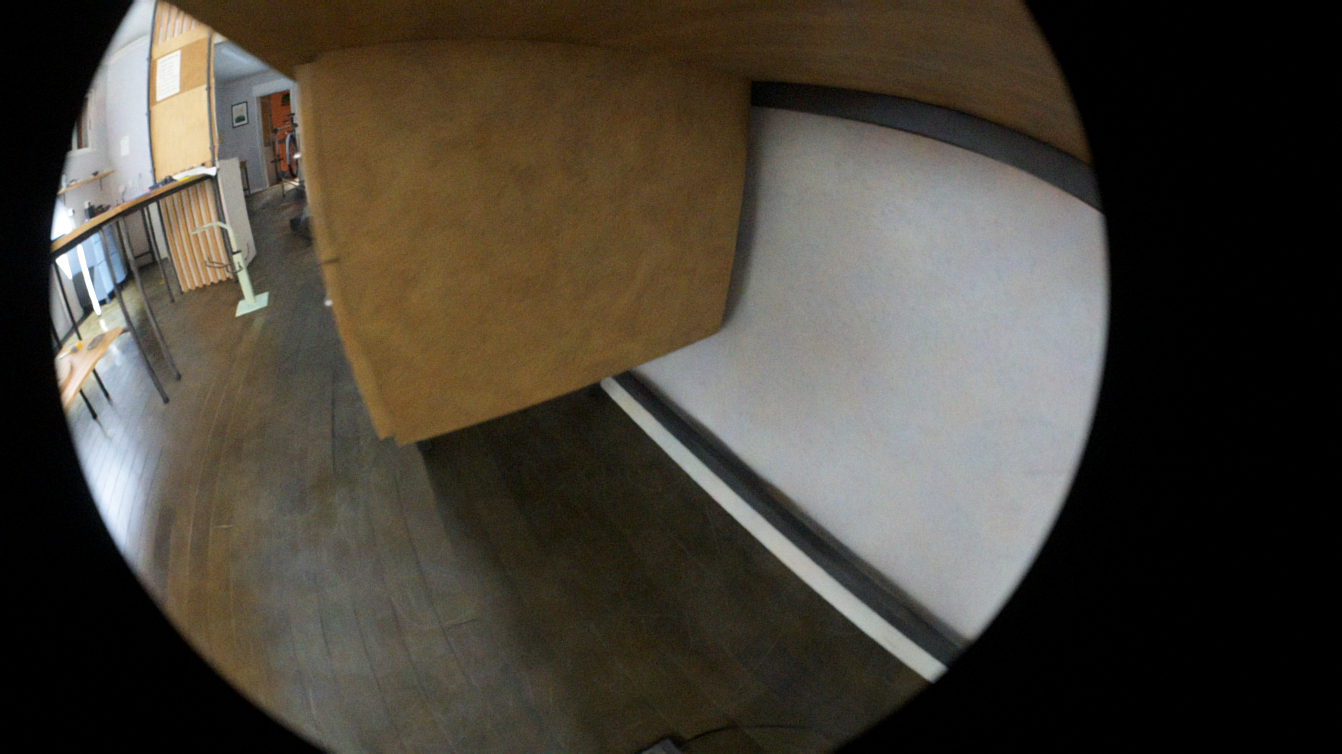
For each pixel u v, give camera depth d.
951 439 0.288
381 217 0.268
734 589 0.524
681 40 0.251
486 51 0.256
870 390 0.407
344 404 0.971
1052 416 0.148
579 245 0.375
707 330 0.551
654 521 0.694
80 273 1.036
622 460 0.856
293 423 0.862
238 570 0.406
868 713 0.171
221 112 4.688
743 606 0.486
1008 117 0.132
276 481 0.667
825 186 0.423
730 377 0.657
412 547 0.603
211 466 0.627
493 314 0.355
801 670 0.325
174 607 0.211
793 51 0.218
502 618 0.488
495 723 0.289
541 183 0.328
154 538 0.328
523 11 0.185
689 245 0.457
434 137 0.265
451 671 0.372
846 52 0.178
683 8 0.168
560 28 0.232
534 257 0.354
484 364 0.372
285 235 2.650
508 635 0.457
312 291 1.661
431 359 0.338
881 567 0.361
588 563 0.607
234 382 0.966
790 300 0.515
